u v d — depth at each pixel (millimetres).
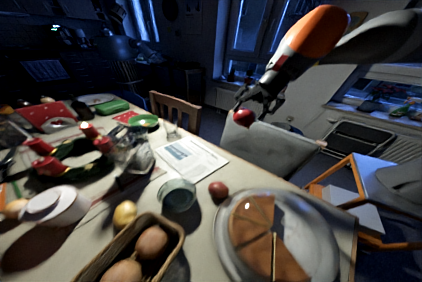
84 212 417
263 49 1750
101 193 480
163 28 2249
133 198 472
